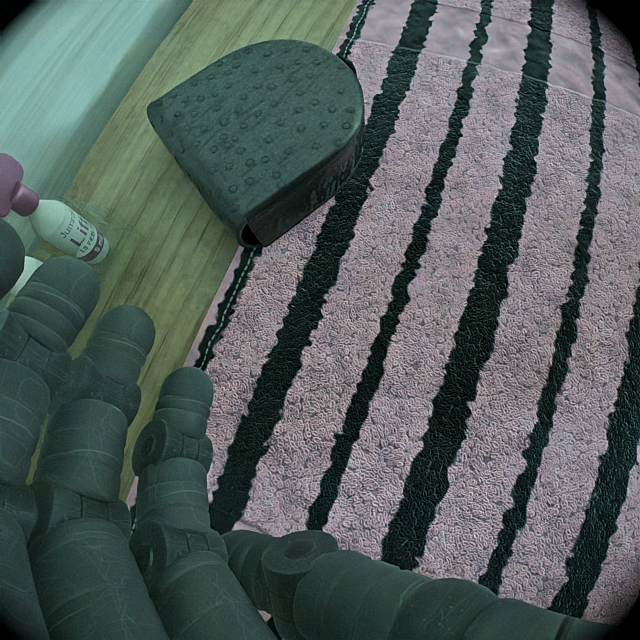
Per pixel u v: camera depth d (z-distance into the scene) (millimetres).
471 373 128
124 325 84
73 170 208
